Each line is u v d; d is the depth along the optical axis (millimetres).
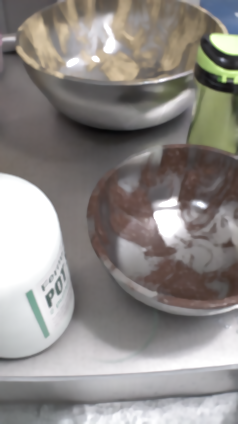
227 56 391
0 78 698
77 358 386
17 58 743
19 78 696
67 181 535
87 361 384
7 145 581
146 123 546
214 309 343
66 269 362
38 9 1518
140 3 655
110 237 440
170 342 396
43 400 431
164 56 681
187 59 651
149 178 470
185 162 468
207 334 401
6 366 379
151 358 386
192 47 639
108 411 439
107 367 380
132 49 697
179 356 387
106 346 394
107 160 559
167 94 489
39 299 320
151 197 482
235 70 395
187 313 349
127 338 399
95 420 430
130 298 428
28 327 338
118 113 509
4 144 583
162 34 671
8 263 282
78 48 677
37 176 541
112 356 387
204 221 481
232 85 407
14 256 284
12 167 552
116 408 440
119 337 400
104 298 428
